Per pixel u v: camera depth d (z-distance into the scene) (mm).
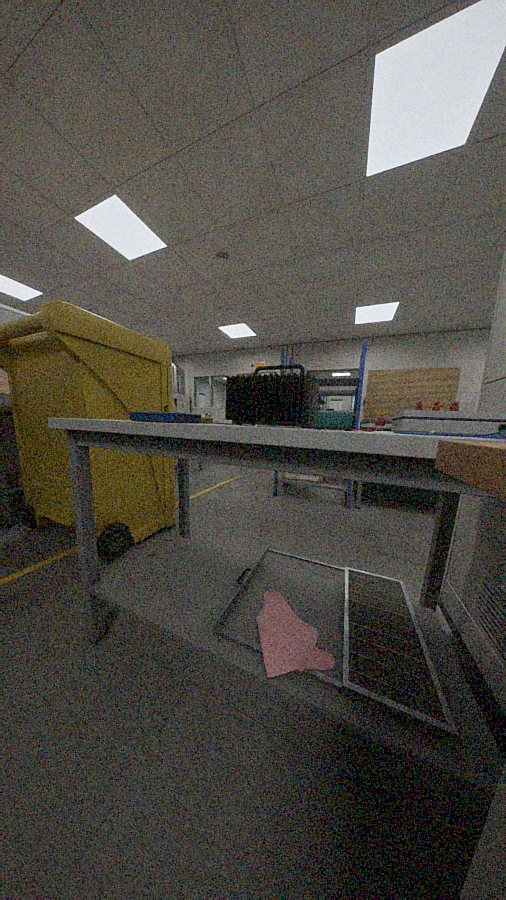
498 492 101
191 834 403
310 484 2287
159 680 655
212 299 3126
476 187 1494
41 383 1184
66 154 1405
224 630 575
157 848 387
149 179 1550
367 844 399
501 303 670
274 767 492
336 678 478
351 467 353
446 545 707
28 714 559
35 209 1799
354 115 1175
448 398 2114
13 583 1002
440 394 2135
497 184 1466
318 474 375
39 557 1200
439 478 308
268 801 444
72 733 529
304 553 1372
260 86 1085
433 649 549
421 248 2047
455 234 1874
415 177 1459
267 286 2773
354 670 483
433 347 3815
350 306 3139
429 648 551
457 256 2113
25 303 3362
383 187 1536
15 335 1045
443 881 366
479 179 1444
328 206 1699
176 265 2445
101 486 1143
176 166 1463
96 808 425
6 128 1276
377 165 1405
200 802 439
